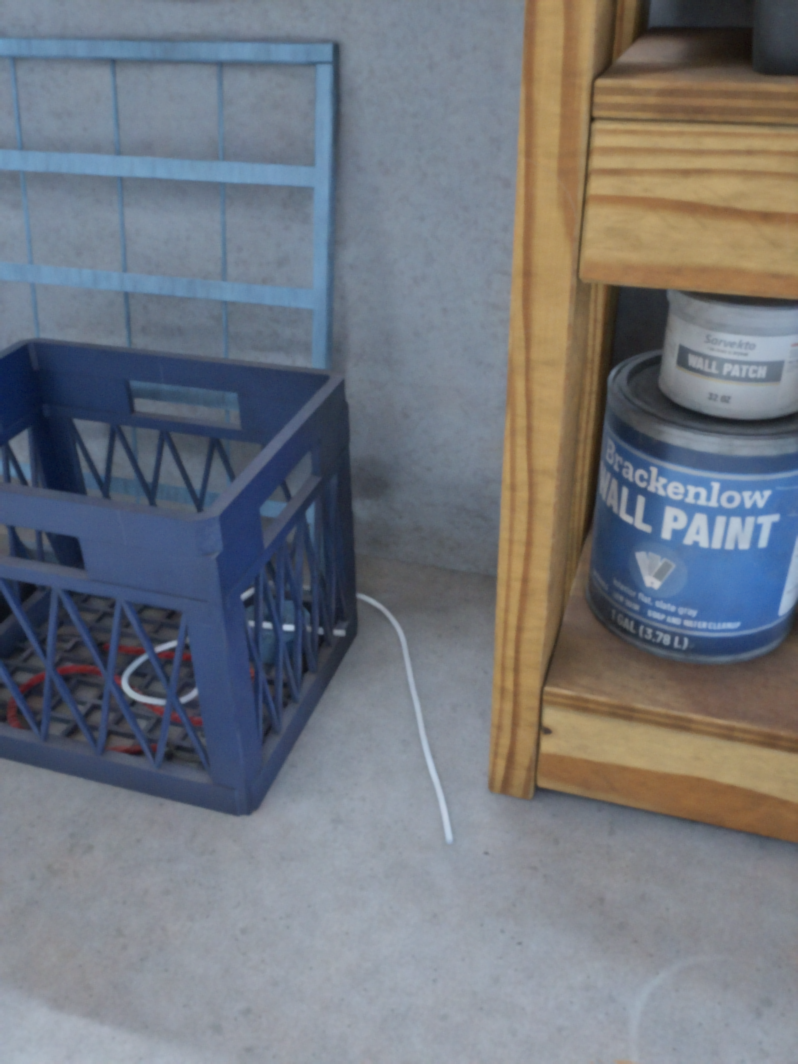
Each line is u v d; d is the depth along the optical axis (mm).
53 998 655
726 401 664
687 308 653
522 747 765
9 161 944
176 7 856
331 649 919
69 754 813
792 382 658
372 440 1026
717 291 544
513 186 848
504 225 868
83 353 909
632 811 786
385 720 879
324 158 852
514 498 650
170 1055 621
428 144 851
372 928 697
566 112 517
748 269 531
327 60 823
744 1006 643
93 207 983
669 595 725
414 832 771
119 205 928
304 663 937
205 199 942
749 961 671
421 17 800
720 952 677
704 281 542
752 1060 613
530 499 647
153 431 1109
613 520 740
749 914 703
